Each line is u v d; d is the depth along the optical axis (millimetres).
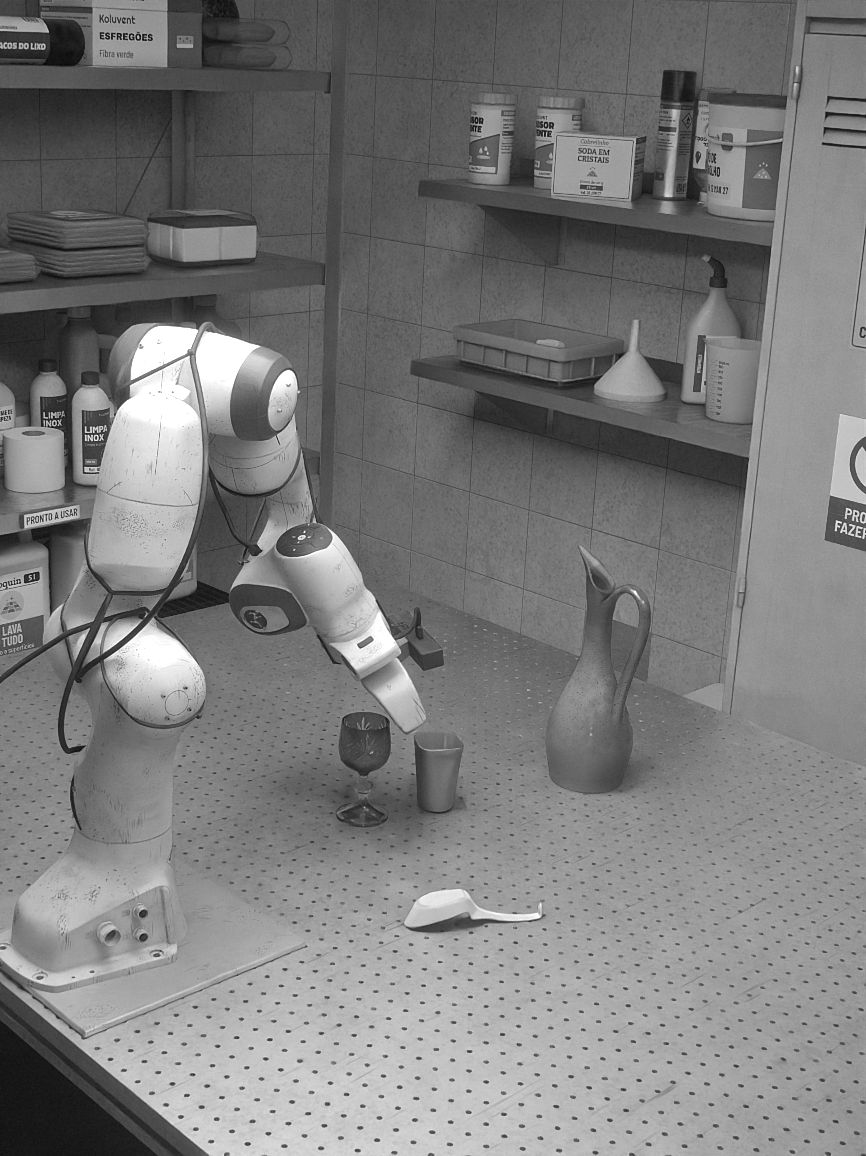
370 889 2087
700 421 2982
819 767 2509
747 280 3150
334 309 3258
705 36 3113
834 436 2534
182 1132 1608
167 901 1882
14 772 2357
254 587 2110
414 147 3700
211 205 3630
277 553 2076
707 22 3104
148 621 1717
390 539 4002
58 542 3111
